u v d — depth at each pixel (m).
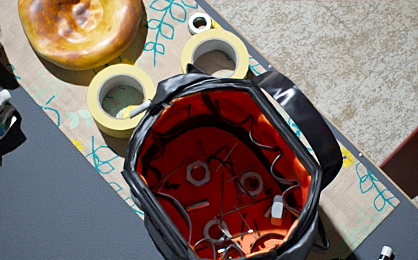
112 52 1.200
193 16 1.245
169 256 1.090
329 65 2.136
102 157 1.180
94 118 1.152
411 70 2.139
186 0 1.271
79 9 1.243
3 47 1.235
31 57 1.230
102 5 1.239
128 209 1.157
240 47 1.192
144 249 1.138
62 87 1.215
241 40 1.252
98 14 1.235
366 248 1.148
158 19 1.258
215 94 1.024
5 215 1.148
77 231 1.143
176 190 1.158
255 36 2.158
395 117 2.092
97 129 1.195
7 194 1.158
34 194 1.160
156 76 1.224
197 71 1.042
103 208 1.156
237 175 1.149
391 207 1.169
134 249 1.138
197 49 1.200
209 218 1.146
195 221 1.144
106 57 1.200
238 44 1.194
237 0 2.193
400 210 1.169
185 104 1.034
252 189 1.163
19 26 1.246
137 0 1.229
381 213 1.165
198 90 0.988
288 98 0.960
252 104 1.013
